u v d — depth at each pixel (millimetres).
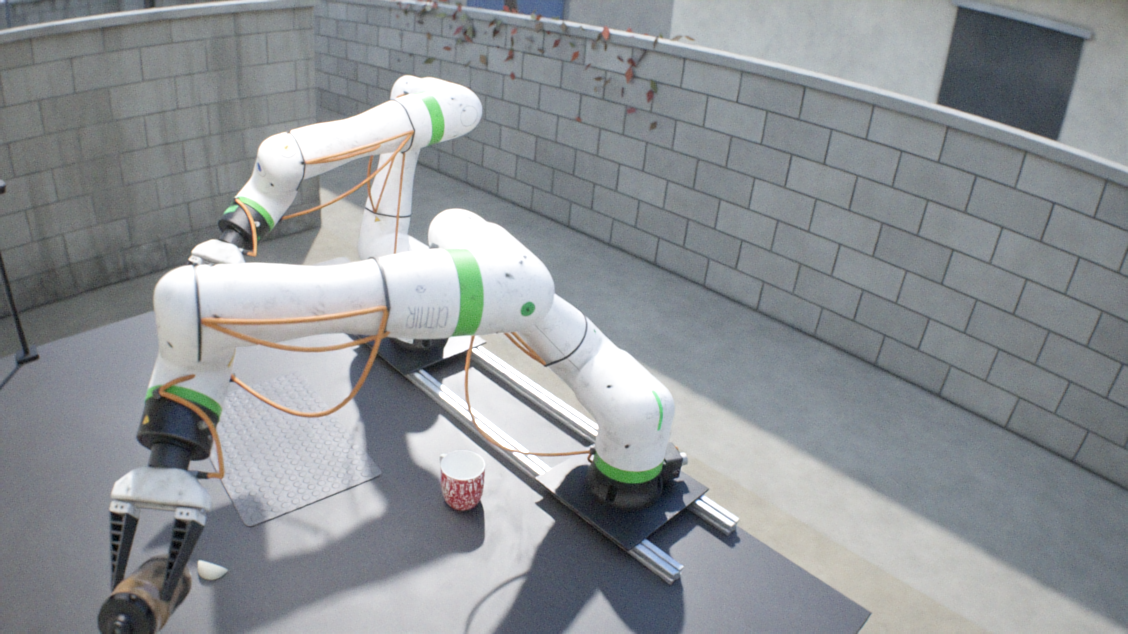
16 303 3441
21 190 3246
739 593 1167
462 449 1475
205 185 4066
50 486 1224
